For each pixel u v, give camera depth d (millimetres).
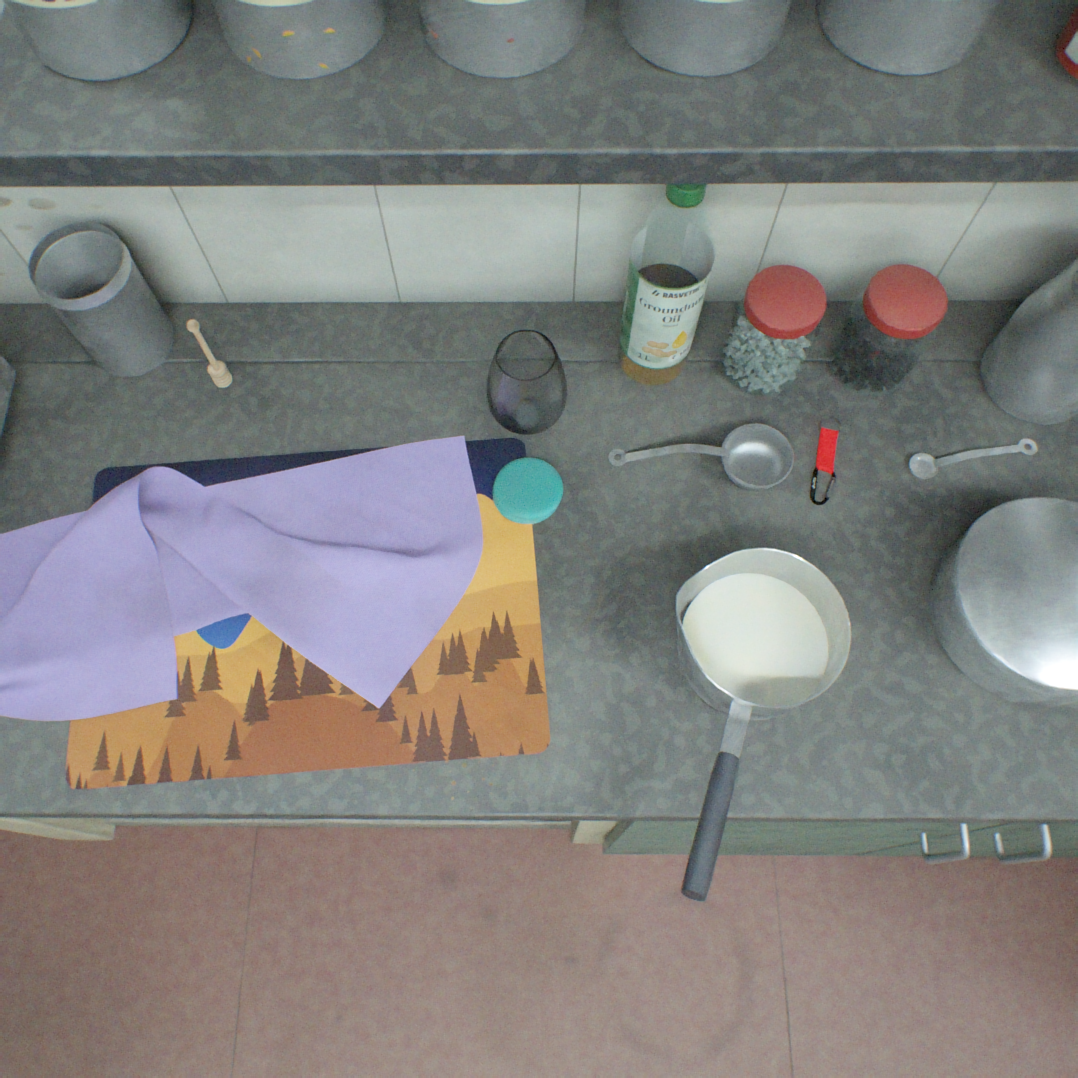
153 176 602
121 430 1058
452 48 590
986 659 893
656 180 602
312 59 589
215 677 952
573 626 968
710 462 1033
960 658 931
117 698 945
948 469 1026
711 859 776
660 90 596
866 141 579
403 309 1111
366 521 1011
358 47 598
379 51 612
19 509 1025
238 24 575
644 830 1183
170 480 1030
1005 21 613
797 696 905
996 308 1099
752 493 1019
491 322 1103
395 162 589
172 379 1081
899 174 595
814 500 1010
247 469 1037
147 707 942
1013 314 1010
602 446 1042
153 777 917
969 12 558
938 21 560
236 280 1078
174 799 911
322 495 1022
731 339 1035
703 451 996
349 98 598
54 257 998
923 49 578
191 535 991
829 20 599
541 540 1003
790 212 969
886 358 1021
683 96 594
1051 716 927
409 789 911
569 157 584
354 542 1002
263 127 590
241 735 931
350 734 930
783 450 1015
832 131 582
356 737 929
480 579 986
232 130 590
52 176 602
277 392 1073
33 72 610
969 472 1024
